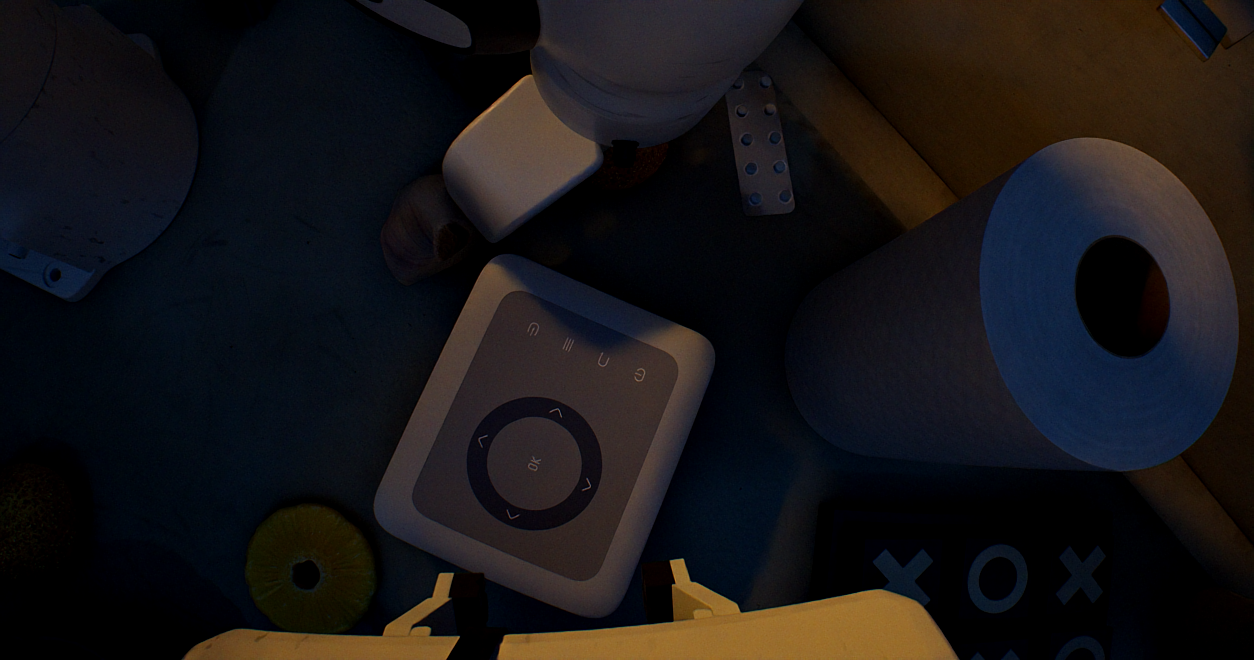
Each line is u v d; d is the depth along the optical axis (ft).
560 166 1.071
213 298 1.210
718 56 0.652
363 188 1.366
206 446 1.100
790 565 1.243
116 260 1.169
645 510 1.063
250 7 1.441
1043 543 1.238
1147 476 1.449
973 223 0.803
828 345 1.167
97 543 0.967
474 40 0.672
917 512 1.251
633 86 0.727
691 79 0.704
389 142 1.415
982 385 0.736
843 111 1.668
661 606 0.655
